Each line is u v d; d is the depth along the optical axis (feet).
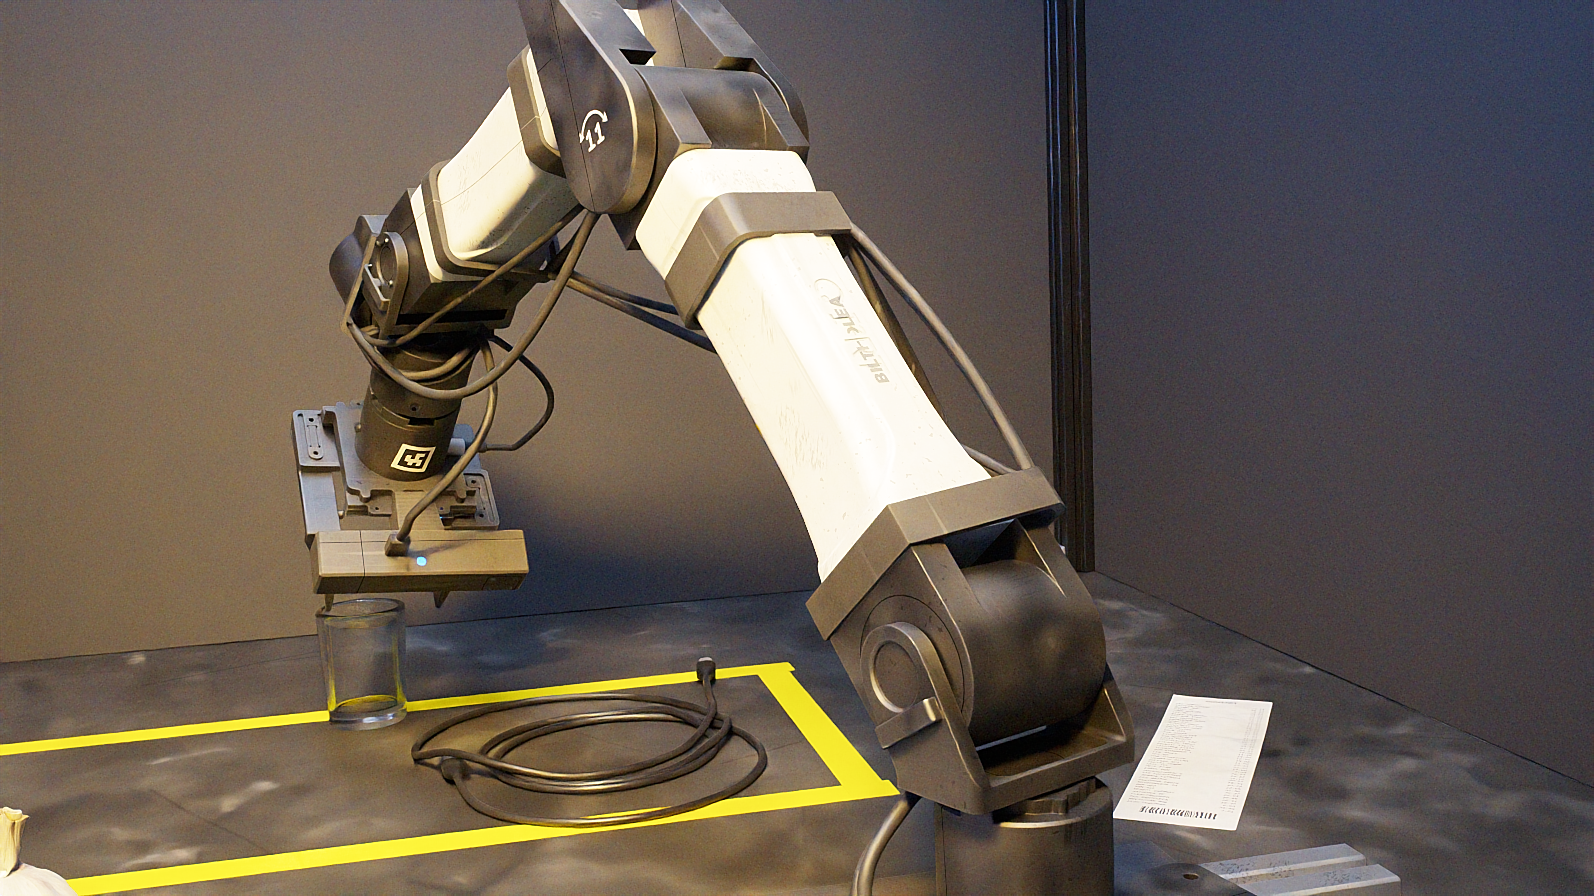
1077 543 4.685
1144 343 4.248
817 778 2.860
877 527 1.671
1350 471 3.300
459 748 3.139
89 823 2.776
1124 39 4.245
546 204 2.419
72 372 4.023
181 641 4.160
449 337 2.831
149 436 4.085
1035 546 1.730
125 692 3.703
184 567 4.142
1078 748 1.730
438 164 2.555
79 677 3.871
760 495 4.507
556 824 2.647
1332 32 3.258
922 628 1.635
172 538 4.126
